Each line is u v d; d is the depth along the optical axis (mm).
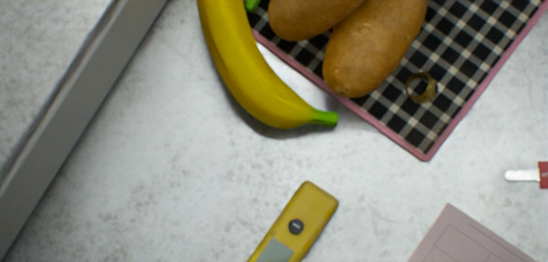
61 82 990
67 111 1020
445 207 1068
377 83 1062
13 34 1000
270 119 1071
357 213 1067
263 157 1083
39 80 987
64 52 995
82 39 998
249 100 1068
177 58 1112
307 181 1059
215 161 1082
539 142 1087
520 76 1106
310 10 1051
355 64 1050
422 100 1087
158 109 1097
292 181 1076
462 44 1112
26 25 1002
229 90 1103
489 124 1092
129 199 1072
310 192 1054
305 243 1041
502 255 1055
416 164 1081
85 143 1087
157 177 1078
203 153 1084
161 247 1058
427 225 1064
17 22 1003
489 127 1091
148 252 1057
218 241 1060
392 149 1085
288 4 1063
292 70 1108
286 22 1071
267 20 1120
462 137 1088
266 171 1079
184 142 1088
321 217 1048
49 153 1028
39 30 1001
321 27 1066
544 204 1069
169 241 1060
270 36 1115
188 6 1128
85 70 1013
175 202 1071
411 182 1076
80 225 1065
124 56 1083
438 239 1060
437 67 1105
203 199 1072
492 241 1059
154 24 1122
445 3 1125
